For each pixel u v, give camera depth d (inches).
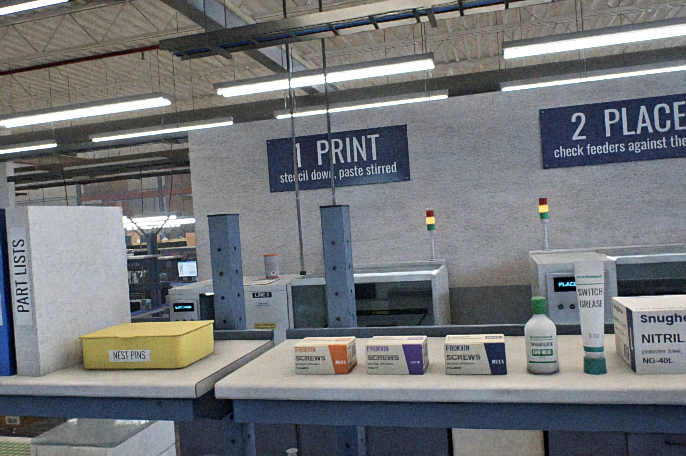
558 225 167.70
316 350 34.17
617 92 162.66
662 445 127.38
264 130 190.89
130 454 76.24
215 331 47.05
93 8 264.14
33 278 38.49
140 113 510.98
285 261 190.12
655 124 159.89
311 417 33.03
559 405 29.49
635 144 161.35
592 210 165.18
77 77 380.47
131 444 76.59
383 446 144.59
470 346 31.82
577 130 165.23
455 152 174.86
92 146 284.14
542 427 29.73
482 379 30.80
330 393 31.86
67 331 41.13
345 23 157.31
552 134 167.03
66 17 280.96
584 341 30.59
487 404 30.43
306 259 188.19
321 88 347.44
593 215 165.15
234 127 193.68
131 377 36.60
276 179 189.69
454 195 175.27
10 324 39.53
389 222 180.71
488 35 356.00
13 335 39.71
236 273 48.08
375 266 172.99
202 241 197.87
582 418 29.21
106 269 45.58
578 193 166.05
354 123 182.84
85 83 397.21
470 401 29.94
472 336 33.54
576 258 140.44
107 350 38.97
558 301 132.51
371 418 32.10
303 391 32.28
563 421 29.45
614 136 162.71
